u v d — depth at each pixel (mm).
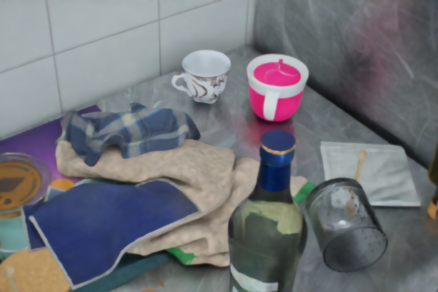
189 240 837
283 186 603
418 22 934
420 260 868
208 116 1095
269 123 1086
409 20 946
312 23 1122
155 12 1124
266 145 578
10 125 1066
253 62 1072
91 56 1092
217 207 898
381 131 1083
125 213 843
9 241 869
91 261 844
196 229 837
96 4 1041
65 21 1023
